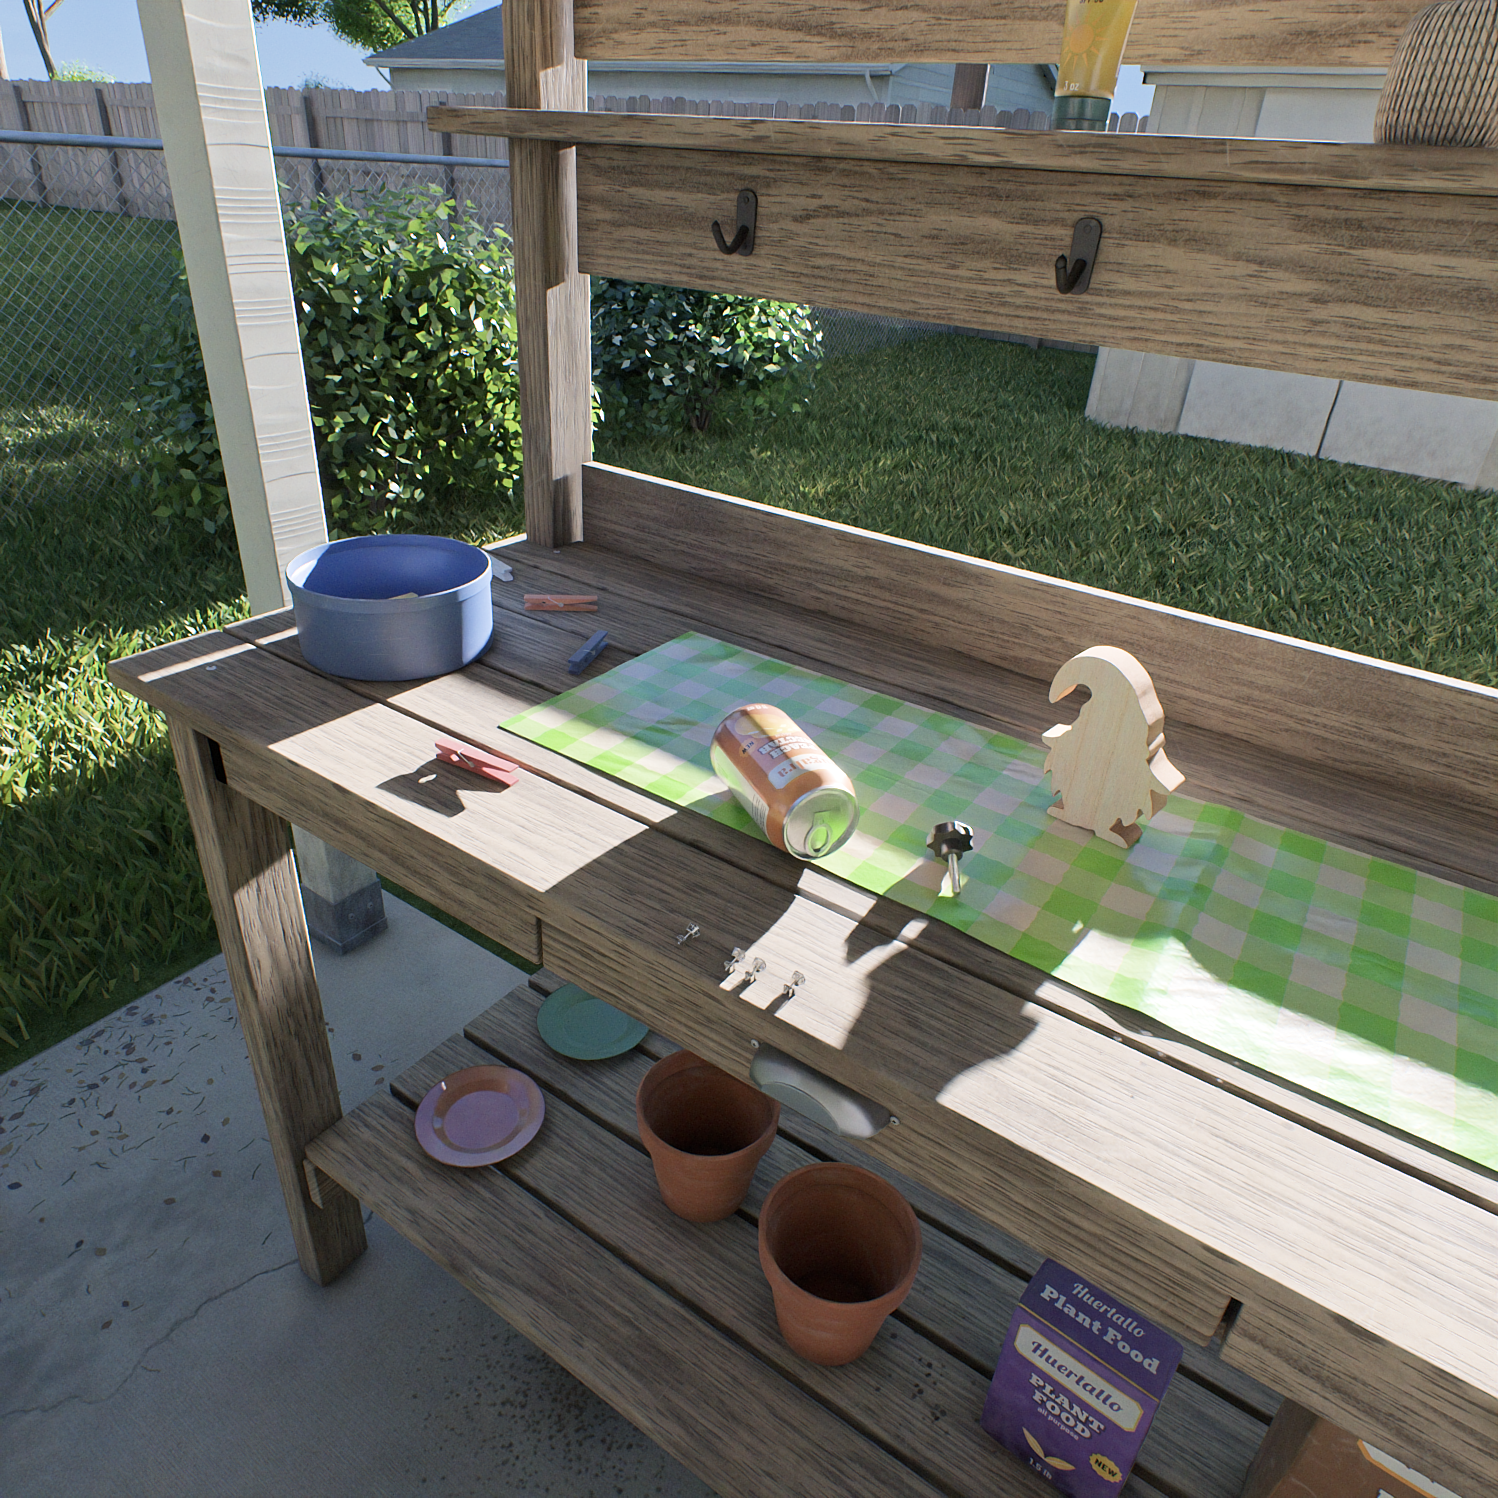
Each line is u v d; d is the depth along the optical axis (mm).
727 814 724
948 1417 956
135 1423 1139
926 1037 550
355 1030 1662
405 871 796
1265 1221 463
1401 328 711
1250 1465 928
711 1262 1077
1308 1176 486
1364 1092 532
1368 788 815
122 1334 1222
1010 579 942
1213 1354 1023
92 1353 1201
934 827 679
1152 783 685
